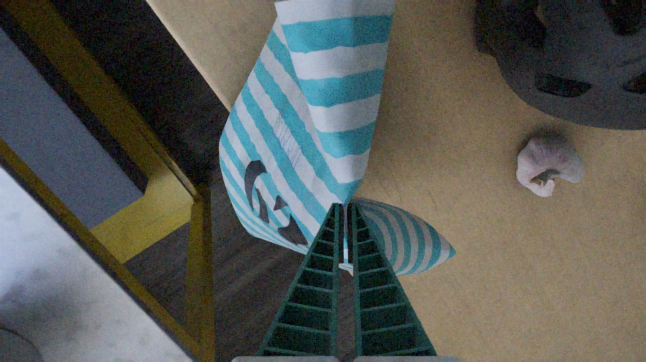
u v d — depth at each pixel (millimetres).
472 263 501
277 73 310
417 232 317
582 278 546
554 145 440
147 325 599
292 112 282
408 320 151
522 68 367
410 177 451
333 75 194
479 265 504
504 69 390
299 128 270
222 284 1440
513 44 360
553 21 323
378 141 431
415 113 431
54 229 534
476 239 492
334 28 190
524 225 501
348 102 198
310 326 153
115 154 1034
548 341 565
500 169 472
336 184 216
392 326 142
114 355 601
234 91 387
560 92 364
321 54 191
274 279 1477
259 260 1444
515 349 556
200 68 376
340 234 196
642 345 608
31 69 918
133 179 1044
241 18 371
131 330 596
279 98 301
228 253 1412
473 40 422
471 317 524
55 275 551
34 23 982
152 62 1197
